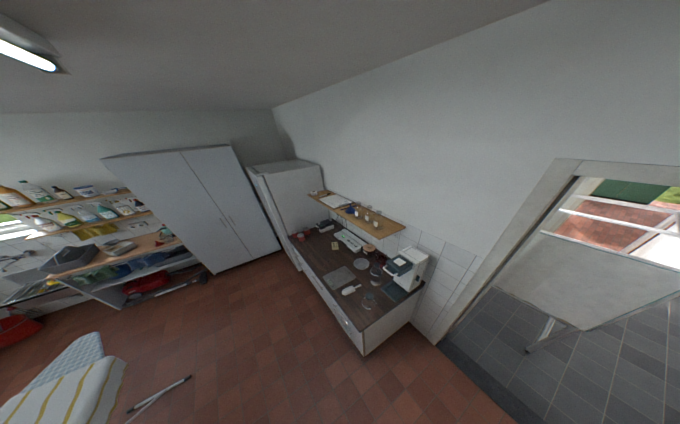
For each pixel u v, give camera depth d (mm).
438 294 1218
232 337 1736
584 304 1029
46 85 777
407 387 1335
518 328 1654
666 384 1267
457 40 575
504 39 497
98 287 1931
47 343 1793
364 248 1538
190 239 2037
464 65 588
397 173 1032
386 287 1262
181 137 1951
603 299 957
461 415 1194
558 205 699
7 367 1620
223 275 2496
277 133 2434
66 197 1644
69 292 1860
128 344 1736
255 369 1493
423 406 1242
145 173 1564
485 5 418
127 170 1497
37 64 398
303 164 1856
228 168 1879
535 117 514
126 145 1771
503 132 584
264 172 1624
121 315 2027
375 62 766
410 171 952
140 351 1673
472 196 752
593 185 2263
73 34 423
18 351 1740
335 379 1403
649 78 366
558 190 538
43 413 811
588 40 401
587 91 429
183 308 2060
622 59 380
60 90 864
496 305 1865
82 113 1545
